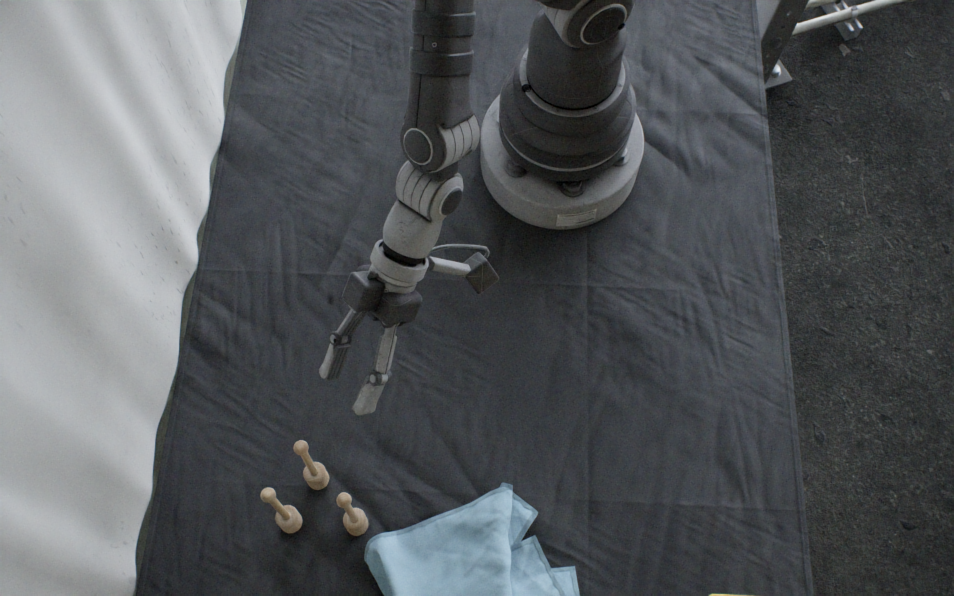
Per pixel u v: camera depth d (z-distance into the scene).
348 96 1.065
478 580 0.830
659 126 1.047
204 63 0.981
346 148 1.037
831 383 1.832
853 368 1.845
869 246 1.955
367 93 1.067
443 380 0.925
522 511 0.870
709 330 0.946
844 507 1.733
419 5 0.650
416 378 0.926
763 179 1.018
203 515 0.871
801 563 0.852
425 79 0.662
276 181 1.019
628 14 0.792
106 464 0.772
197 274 0.973
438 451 0.895
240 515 0.871
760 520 0.868
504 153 0.978
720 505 0.874
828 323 1.884
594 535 0.863
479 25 1.106
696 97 1.063
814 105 2.101
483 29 1.104
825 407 1.812
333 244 0.987
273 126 1.049
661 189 1.014
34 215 0.632
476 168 1.026
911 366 1.846
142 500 0.860
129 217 0.812
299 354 0.937
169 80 0.890
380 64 1.083
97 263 0.734
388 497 0.878
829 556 1.697
